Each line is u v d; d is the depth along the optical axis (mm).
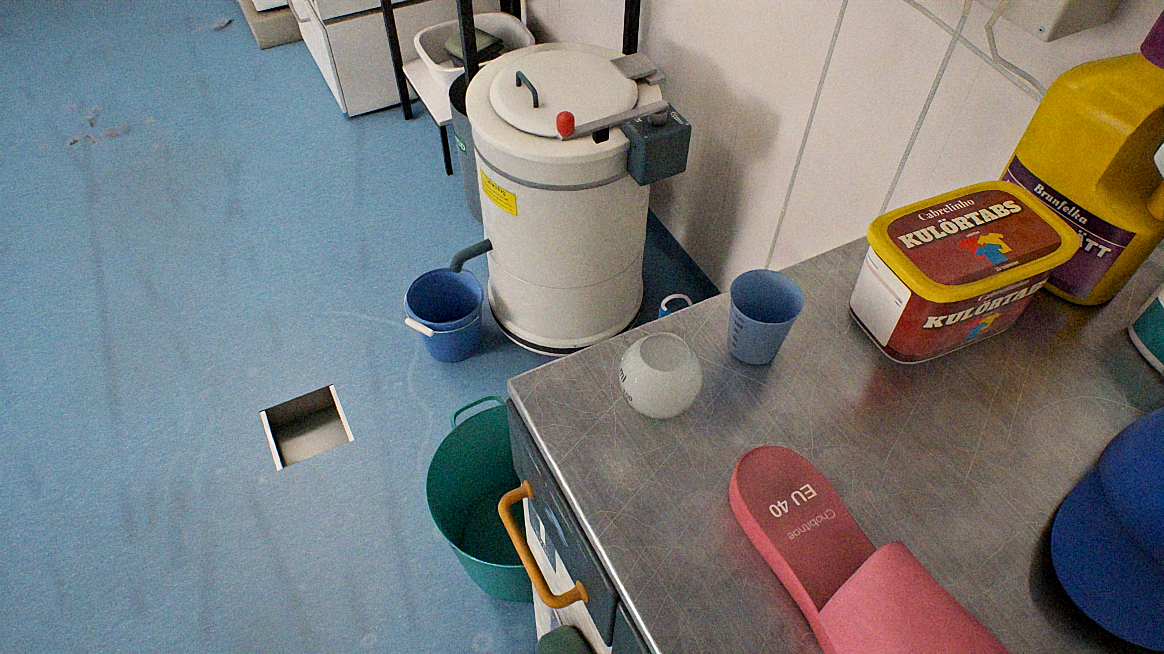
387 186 2638
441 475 1678
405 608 1727
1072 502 612
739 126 1868
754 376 704
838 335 735
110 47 3185
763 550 586
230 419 2041
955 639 494
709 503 624
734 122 1881
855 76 1467
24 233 2486
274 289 2335
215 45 3198
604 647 750
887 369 710
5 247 2445
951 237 671
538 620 1165
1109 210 684
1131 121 640
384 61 2761
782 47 1625
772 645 554
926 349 696
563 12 2541
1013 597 576
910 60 1337
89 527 1847
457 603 1735
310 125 2854
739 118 1856
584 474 640
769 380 702
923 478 639
